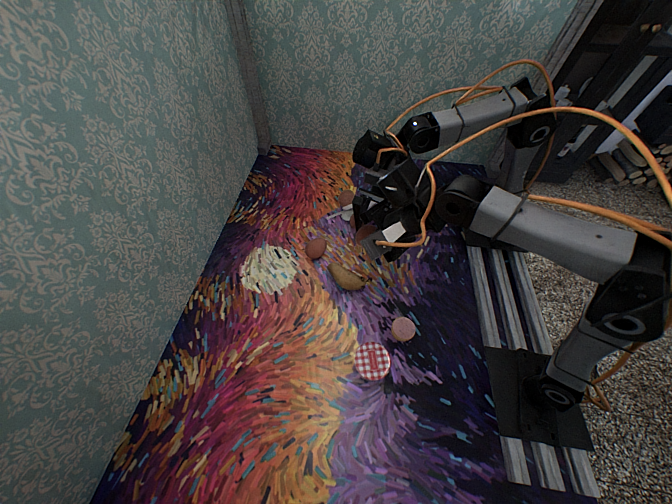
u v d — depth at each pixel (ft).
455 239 3.039
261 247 2.927
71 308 1.494
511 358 2.209
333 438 1.982
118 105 1.626
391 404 2.111
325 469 1.882
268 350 2.322
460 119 1.815
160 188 2.039
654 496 4.137
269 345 2.345
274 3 2.655
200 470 1.869
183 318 2.467
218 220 2.946
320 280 2.713
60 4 1.285
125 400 1.956
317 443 1.963
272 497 1.798
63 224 1.401
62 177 1.371
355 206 2.180
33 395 1.365
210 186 2.710
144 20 1.740
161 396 2.114
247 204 3.282
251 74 3.090
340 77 3.110
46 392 1.423
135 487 1.816
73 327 1.518
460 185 1.353
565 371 1.578
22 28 1.160
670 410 4.784
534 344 2.363
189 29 2.156
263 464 1.892
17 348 1.274
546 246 1.173
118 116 1.634
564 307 5.824
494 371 2.150
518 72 2.853
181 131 2.195
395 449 1.953
